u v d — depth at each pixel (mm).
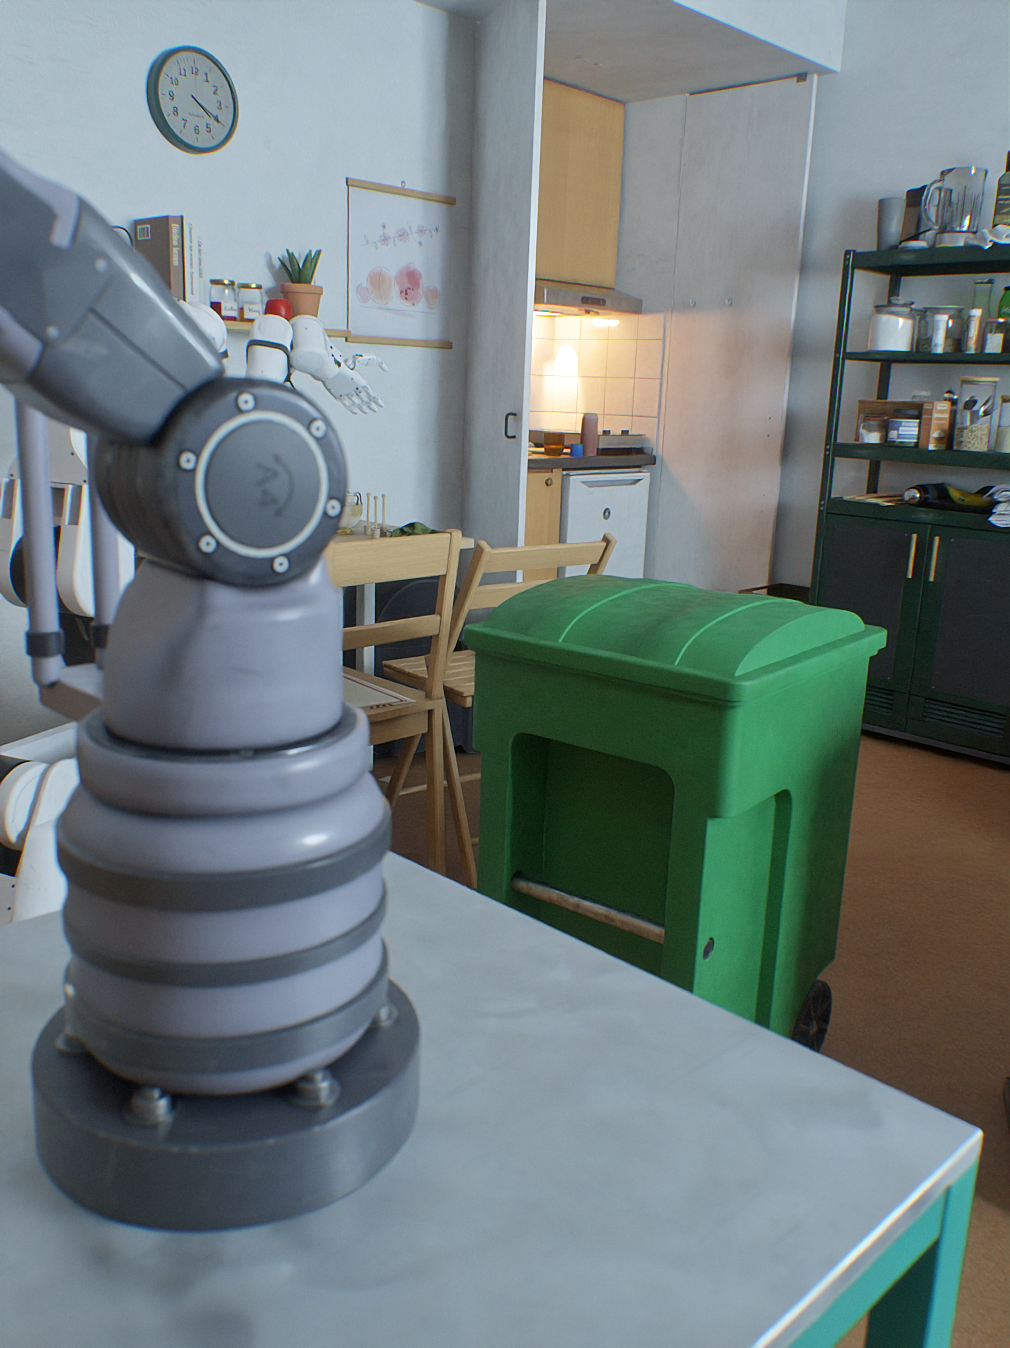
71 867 545
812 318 4275
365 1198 571
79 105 2834
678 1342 491
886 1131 638
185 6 2975
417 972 791
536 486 4315
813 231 4222
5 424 2857
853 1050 2087
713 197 4405
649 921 1727
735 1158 611
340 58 3328
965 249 3501
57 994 747
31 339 461
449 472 3942
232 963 535
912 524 3746
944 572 3696
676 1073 685
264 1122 553
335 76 3328
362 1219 556
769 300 4307
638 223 4662
